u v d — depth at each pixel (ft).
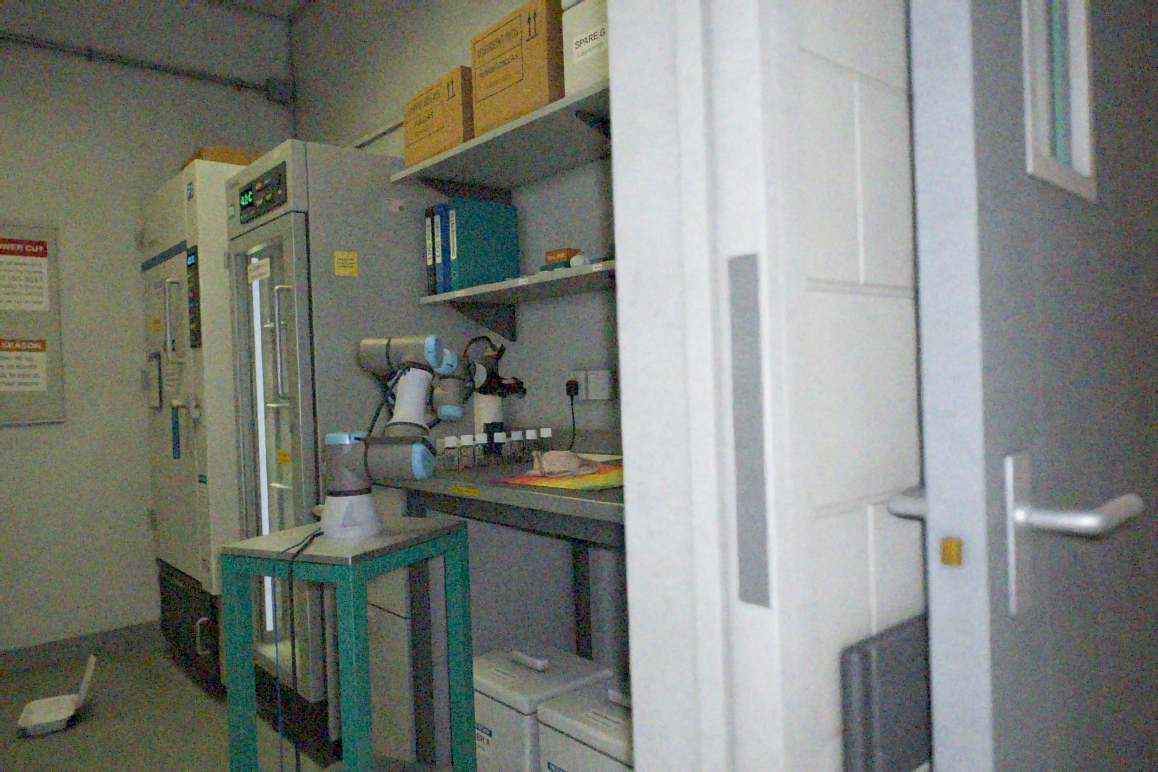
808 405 2.238
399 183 8.332
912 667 2.529
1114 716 2.752
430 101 7.902
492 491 5.574
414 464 5.214
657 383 2.430
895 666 2.476
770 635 2.147
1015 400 2.131
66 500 11.146
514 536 7.421
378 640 7.074
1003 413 2.068
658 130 2.390
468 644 5.709
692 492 2.286
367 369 5.719
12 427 10.758
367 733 4.747
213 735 8.748
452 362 6.239
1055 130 2.693
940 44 2.007
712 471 2.228
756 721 2.192
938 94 2.014
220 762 8.107
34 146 10.965
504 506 5.654
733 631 2.242
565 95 6.419
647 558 2.489
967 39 1.960
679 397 2.364
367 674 4.761
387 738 7.009
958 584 2.020
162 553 10.990
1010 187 2.131
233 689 5.112
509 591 7.375
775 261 2.147
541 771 5.725
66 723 9.065
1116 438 2.830
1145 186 3.197
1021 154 2.195
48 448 11.018
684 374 2.346
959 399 2.003
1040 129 2.713
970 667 2.006
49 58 11.093
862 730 2.344
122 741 8.680
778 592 2.134
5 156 10.751
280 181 7.900
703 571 2.266
